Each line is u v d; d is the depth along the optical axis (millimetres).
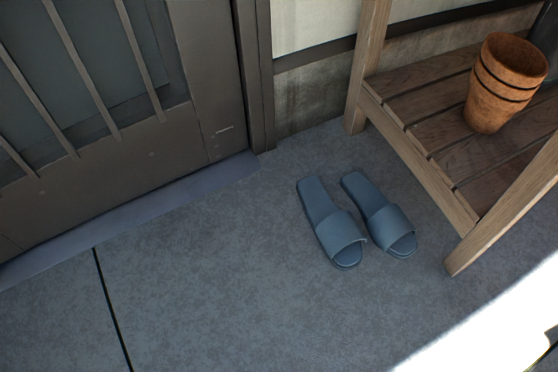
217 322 814
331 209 907
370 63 809
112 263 881
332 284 848
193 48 671
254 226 918
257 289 846
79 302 836
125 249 897
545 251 866
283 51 766
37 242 883
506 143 753
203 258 883
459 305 814
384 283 845
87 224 925
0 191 694
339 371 761
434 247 882
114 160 805
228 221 926
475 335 781
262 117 895
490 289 828
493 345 768
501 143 753
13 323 810
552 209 921
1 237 797
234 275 863
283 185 969
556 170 459
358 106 929
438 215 921
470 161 731
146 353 783
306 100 947
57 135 660
